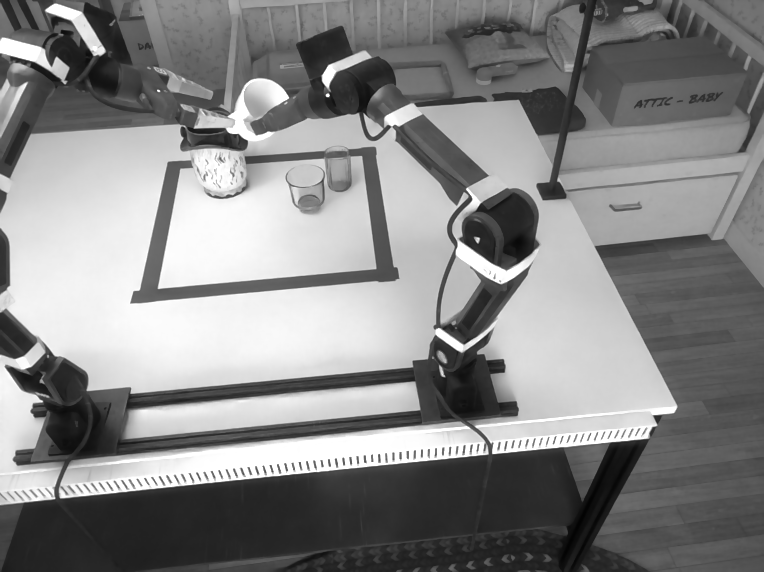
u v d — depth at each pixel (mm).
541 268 1350
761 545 1740
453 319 977
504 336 1216
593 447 1967
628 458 1255
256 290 1324
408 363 1175
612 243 2591
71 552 1540
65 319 1279
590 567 1701
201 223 1491
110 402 1098
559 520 1564
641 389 1120
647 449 1958
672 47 2334
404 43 2821
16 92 792
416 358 1183
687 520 1795
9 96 792
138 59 3820
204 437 1049
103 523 1590
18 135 790
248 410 1109
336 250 1409
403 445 1055
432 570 1705
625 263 2561
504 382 1138
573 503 1594
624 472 1282
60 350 1220
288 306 1289
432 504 1602
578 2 2843
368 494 1625
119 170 1659
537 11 2848
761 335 2273
